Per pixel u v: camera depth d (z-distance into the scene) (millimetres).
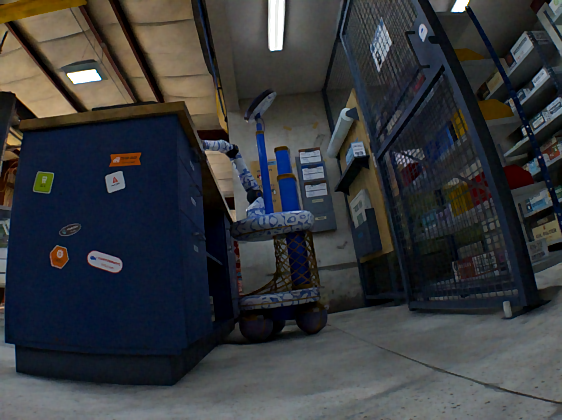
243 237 2034
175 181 1145
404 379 646
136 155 1189
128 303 951
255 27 3057
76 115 1245
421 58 1540
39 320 902
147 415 576
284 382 818
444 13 1662
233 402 673
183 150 1311
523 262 923
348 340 1355
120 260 1015
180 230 1081
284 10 2851
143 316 934
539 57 3088
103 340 890
